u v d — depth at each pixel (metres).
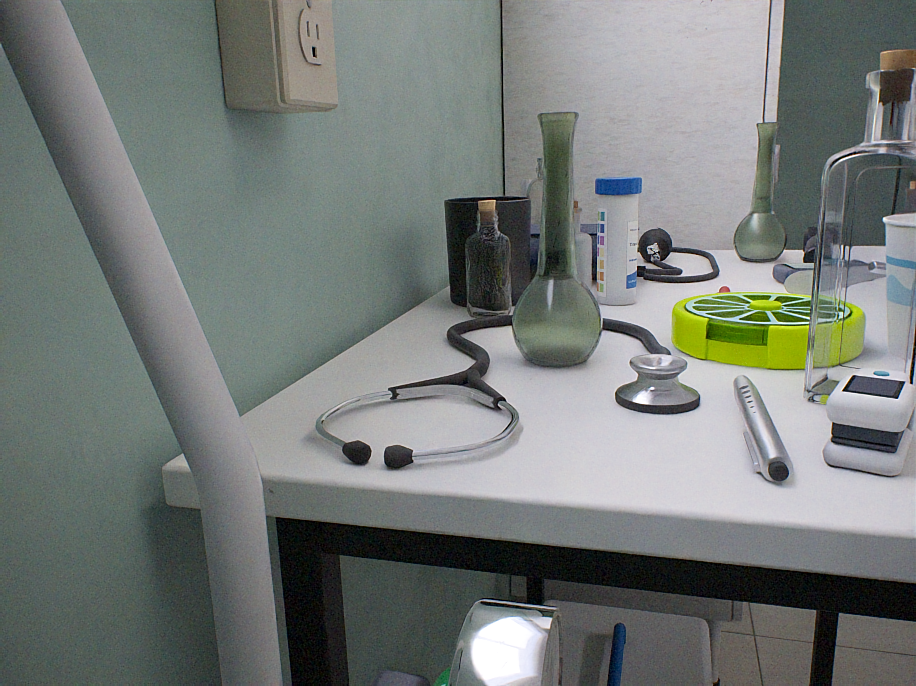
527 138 1.136
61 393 0.326
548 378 0.490
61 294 0.324
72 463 0.334
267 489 0.356
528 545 0.372
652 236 0.944
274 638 0.242
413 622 0.809
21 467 0.307
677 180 1.095
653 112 1.082
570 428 0.401
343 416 0.431
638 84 1.078
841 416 0.334
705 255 0.980
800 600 0.343
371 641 0.691
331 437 0.378
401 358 0.549
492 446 0.368
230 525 0.225
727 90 1.050
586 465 0.354
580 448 0.374
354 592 0.648
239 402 0.463
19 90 0.300
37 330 0.313
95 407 0.346
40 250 0.313
